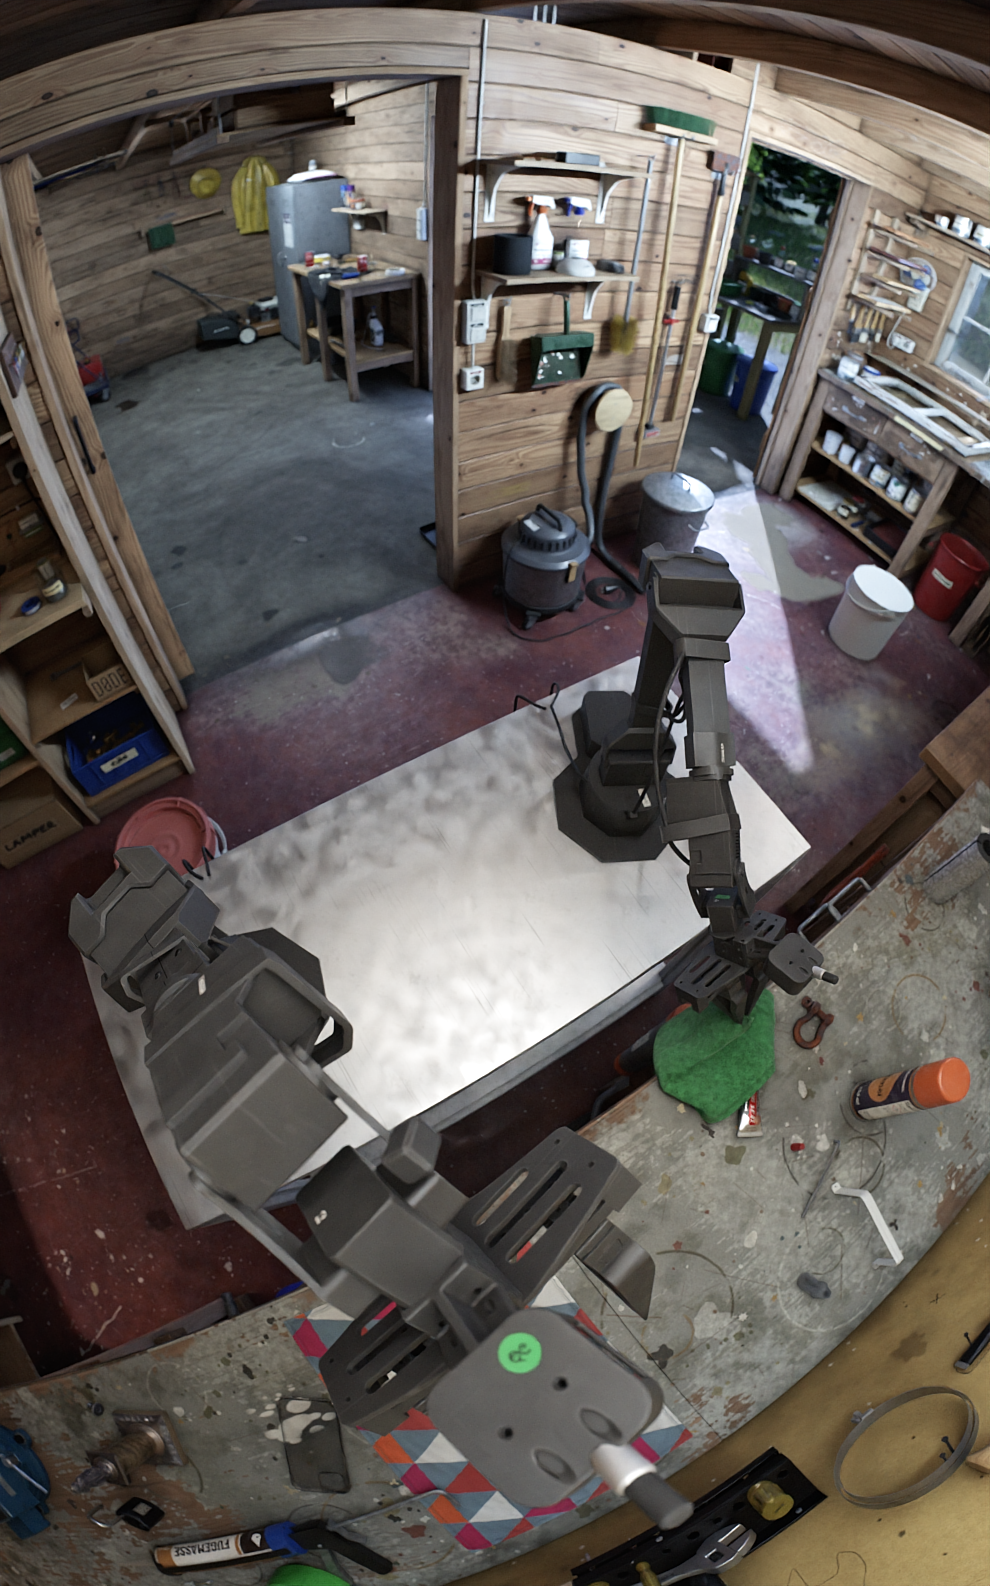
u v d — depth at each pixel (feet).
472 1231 0.690
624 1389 0.337
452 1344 0.463
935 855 3.070
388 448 10.722
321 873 2.940
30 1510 0.799
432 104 6.460
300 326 12.353
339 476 10.122
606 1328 1.873
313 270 10.385
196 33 1.553
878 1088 2.191
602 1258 0.659
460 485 7.076
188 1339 1.682
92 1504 1.039
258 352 14.118
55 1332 3.413
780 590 9.131
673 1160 2.252
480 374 5.769
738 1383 1.715
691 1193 2.179
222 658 7.686
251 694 7.387
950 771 3.779
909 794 4.275
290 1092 0.537
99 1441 1.282
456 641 8.006
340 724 7.212
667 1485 0.253
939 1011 2.598
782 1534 0.852
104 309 11.960
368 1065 2.493
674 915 2.937
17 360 2.644
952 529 9.303
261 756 6.920
